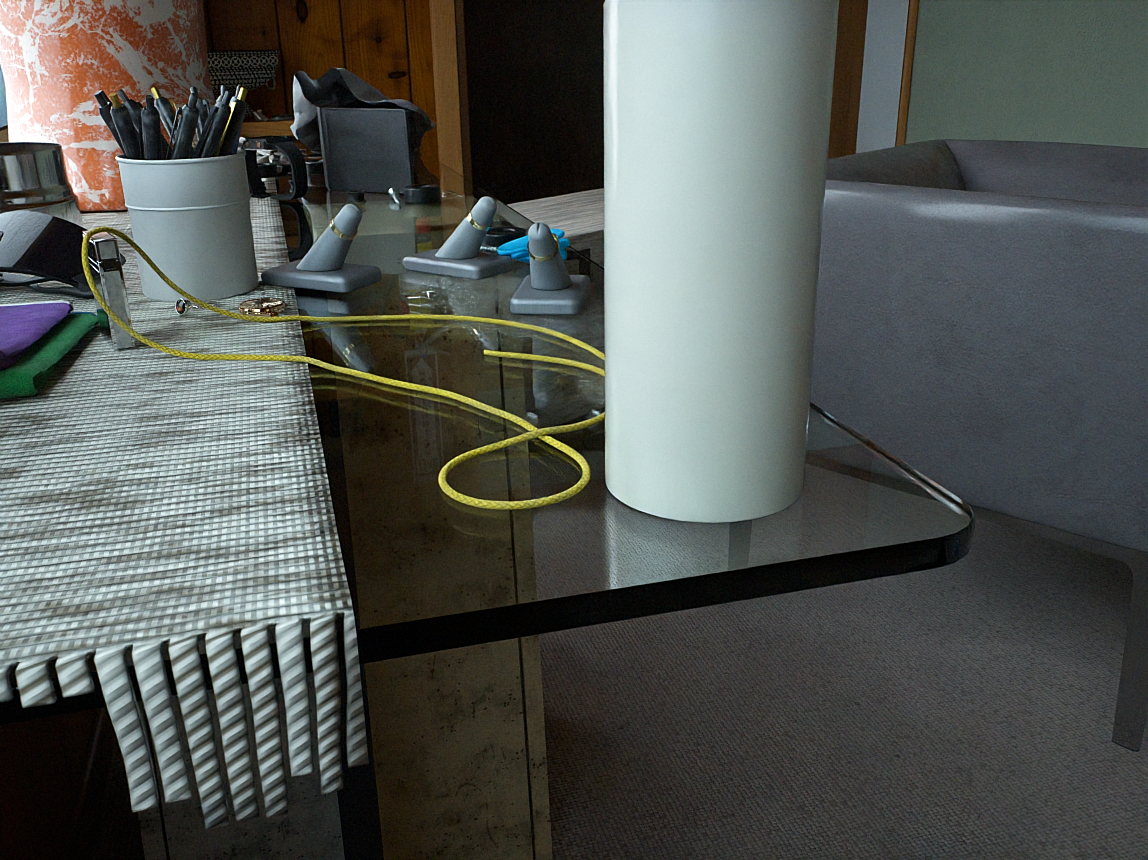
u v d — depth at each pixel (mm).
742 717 1510
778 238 335
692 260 335
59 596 315
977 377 1413
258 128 2774
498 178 4622
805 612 1780
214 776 295
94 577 329
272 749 296
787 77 318
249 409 483
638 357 357
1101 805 1332
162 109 701
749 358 347
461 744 1164
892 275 1457
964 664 1628
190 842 1111
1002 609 1780
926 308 1436
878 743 1451
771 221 332
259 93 2967
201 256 672
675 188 329
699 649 1678
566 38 4497
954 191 1389
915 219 1417
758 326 343
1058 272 1307
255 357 554
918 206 1412
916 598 1818
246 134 2771
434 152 3156
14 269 660
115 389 513
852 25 4552
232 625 285
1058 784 1369
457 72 3085
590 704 1545
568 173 4702
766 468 364
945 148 1989
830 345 1554
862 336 1513
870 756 1426
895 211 1434
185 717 283
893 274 1456
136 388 514
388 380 518
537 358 551
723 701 1547
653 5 314
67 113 1024
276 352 570
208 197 663
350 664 291
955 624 1737
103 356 567
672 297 342
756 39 310
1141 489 1314
